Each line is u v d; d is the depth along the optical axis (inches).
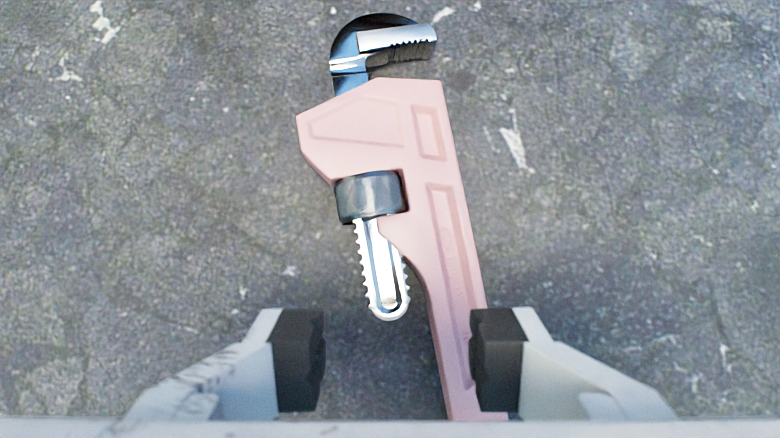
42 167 8.11
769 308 7.27
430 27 7.34
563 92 7.89
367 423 2.21
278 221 7.80
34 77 8.35
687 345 7.25
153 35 8.36
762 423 2.13
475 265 6.80
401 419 7.29
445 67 8.04
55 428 2.16
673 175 7.62
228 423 2.22
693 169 7.62
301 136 6.89
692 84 7.81
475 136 7.85
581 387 2.99
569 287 7.45
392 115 7.12
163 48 8.31
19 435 2.10
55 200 8.02
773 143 7.62
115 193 7.99
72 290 7.79
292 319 3.85
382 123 7.09
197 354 7.56
